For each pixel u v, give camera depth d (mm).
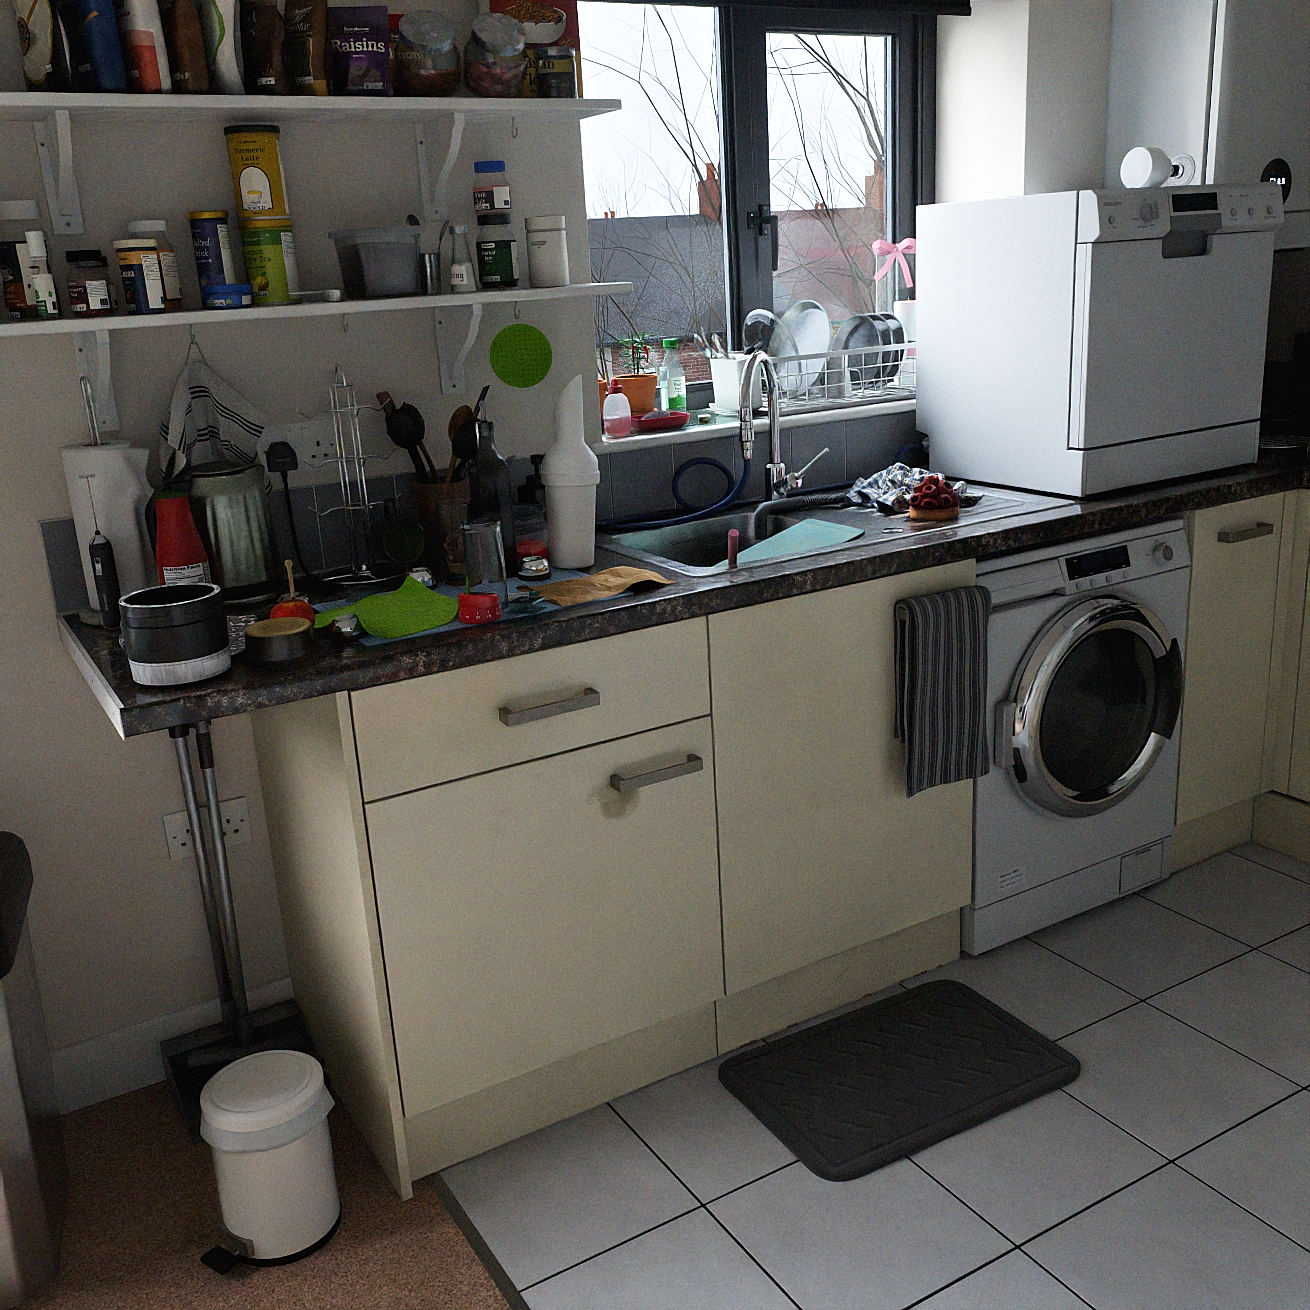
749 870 2336
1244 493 2775
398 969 2018
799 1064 2392
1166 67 3005
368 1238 2043
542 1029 2182
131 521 2113
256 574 2191
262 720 2334
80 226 2096
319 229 2295
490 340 2500
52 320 1957
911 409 3040
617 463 2690
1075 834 2771
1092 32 3088
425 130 2327
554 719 2061
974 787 2594
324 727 1959
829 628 2305
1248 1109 2221
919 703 2382
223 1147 1934
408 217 2296
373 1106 2167
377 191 2331
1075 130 3129
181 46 1966
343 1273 1976
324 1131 2021
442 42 2128
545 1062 2200
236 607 2200
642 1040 2342
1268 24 2916
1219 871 3038
